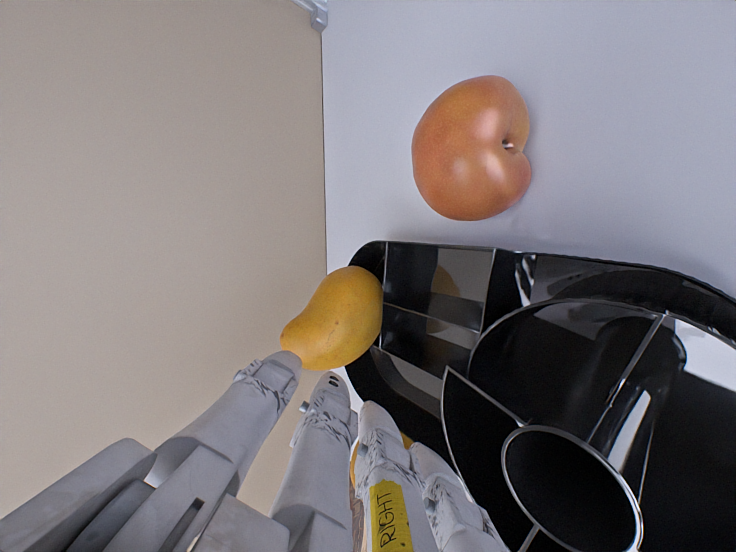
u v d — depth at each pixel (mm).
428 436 222
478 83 156
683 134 142
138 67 270
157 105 281
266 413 57
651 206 152
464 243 239
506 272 180
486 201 167
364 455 75
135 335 272
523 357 173
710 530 88
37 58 228
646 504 92
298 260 385
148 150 276
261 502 356
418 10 268
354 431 71
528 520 137
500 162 156
